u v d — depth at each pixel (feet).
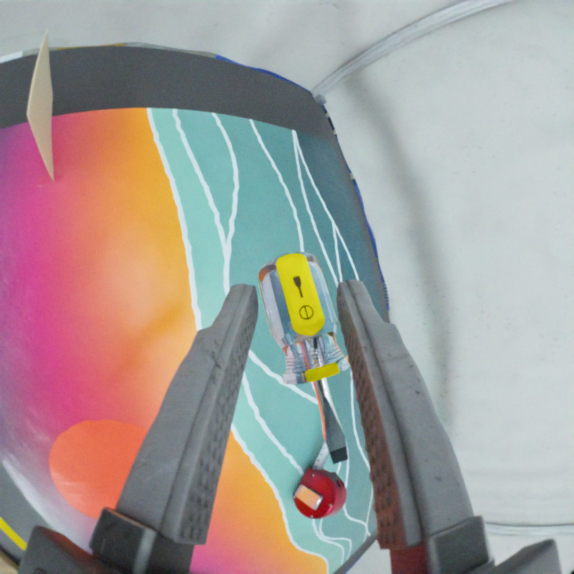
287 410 0.802
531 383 0.687
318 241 1.041
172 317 0.609
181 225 0.661
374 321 0.231
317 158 1.157
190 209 0.685
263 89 0.995
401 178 1.161
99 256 0.496
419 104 0.884
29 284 0.353
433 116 0.860
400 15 0.566
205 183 0.728
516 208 0.694
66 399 0.370
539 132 0.451
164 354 0.576
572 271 0.483
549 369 0.600
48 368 0.356
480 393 0.953
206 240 0.709
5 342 0.279
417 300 1.250
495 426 0.860
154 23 0.473
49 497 0.209
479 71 0.536
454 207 0.971
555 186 0.484
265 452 0.709
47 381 0.346
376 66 0.970
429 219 1.104
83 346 0.436
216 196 0.750
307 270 0.305
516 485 0.601
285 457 0.757
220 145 0.783
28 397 0.293
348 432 1.006
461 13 0.363
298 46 0.880
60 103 0.376
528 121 0.478
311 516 0.601
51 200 0.400
